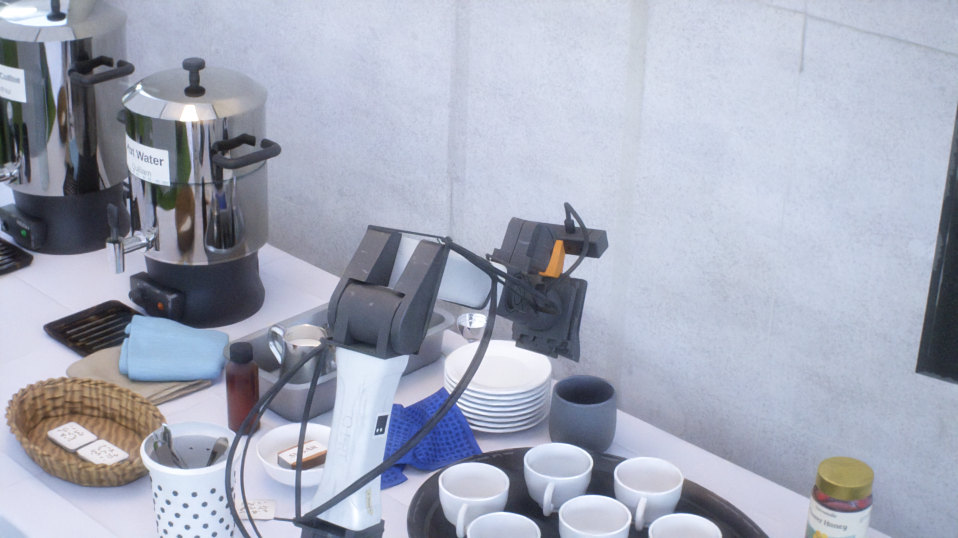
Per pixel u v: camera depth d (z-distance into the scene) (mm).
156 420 2166
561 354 2108
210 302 2492
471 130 2544
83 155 2648
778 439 2293
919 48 1953
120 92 2669
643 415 2460
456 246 1742
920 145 1997
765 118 2146
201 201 2399
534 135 2453
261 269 2693
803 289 2183
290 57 2801
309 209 2890
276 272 2684
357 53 2671
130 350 2362
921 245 2037
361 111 2706
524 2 2384
